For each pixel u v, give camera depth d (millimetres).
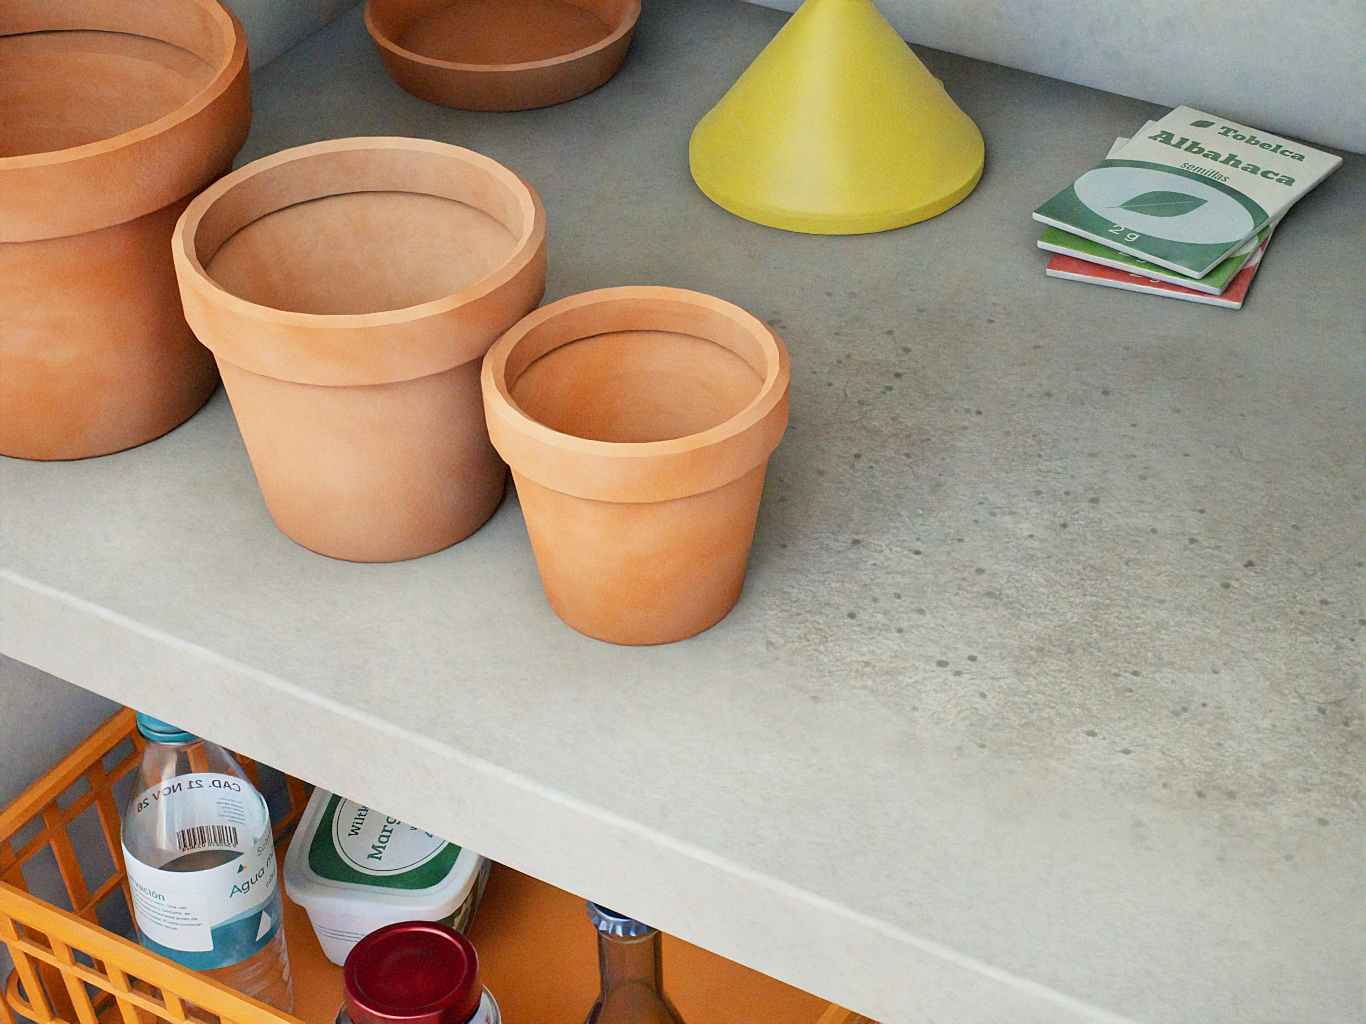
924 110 1105
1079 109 1173
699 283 1068
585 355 903
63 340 940
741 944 825
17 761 1219
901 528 939
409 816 879
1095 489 954
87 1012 1170
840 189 1091
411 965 1162
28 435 971
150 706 924
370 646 894
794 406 999
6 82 1009
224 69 931
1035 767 840
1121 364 1016
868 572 920
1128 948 779
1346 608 899
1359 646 883
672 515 850
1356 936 781
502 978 1294
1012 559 924
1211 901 793
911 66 1108
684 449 829
